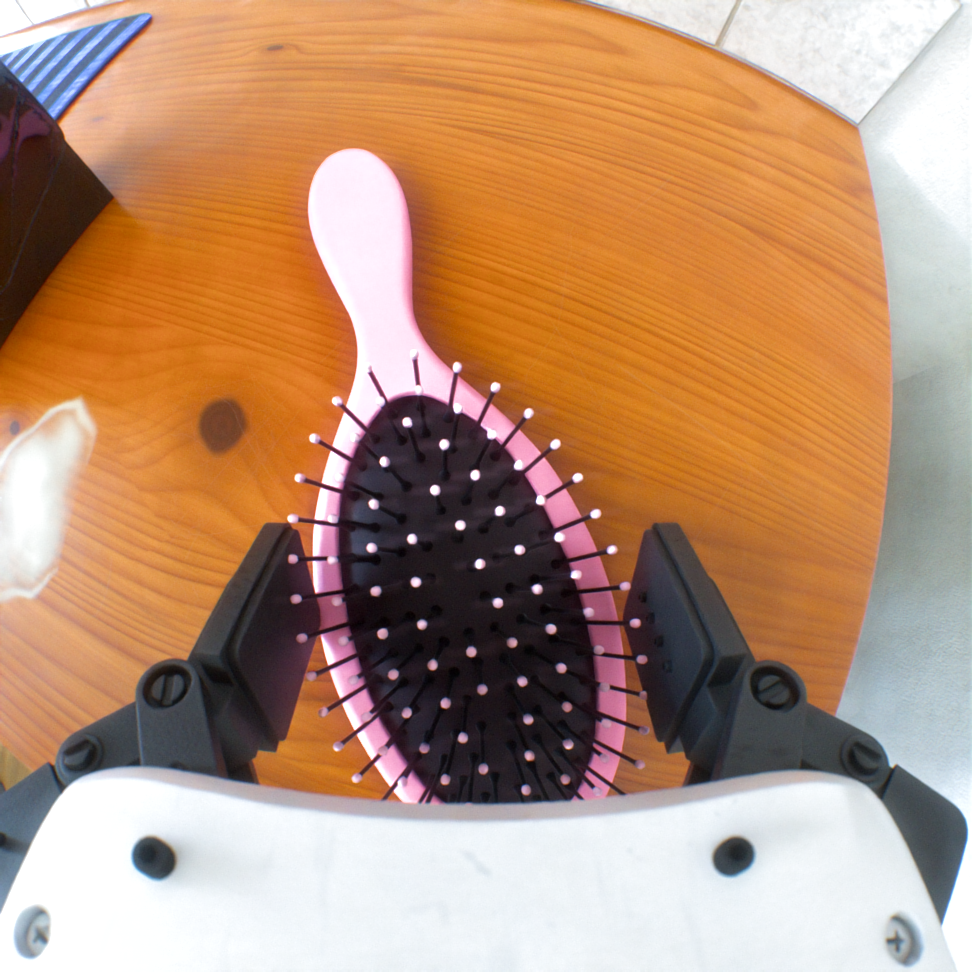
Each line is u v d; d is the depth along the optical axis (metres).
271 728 0.079
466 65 0.160
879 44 0.117
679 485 0.136
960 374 0.290
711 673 0.069
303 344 0.138
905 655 0.287
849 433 0.142
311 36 0.163
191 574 0.127
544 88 0.159
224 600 0.076
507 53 0.163
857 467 0.140
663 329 0.143
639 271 0.146
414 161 0.150
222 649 0.067
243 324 0.138
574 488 0.135
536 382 0.139
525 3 0.172
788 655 0.130
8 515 0.125
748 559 0.134
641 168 0.154
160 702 0.060
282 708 0.084
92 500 0.128
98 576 0.125
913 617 0.293
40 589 0.122
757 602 0.132
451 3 0.170
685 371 0.141
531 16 0.170
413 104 0.155
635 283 0.145
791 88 0.174
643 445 0.137
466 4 0.170
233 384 0.135
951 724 0.211
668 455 0.137
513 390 0.138
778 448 0.139
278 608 0.087
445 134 0.152
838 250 0.154
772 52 0.158
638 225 0.149
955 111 0.125
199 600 0.126
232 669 0.069
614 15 0.174
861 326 0.149
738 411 0.140
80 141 0.152
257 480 0.132
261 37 0.163
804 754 0.056
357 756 0.122
